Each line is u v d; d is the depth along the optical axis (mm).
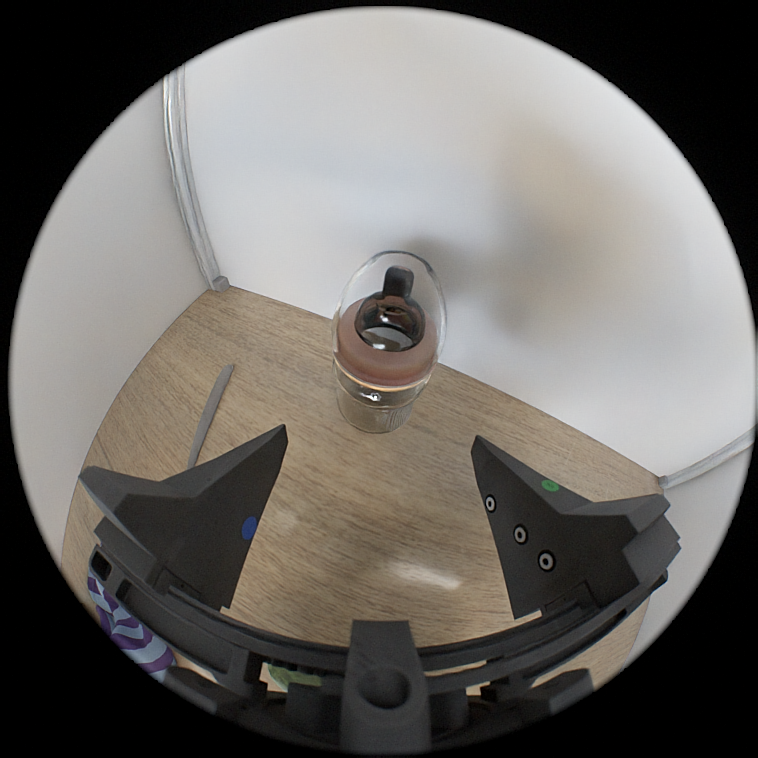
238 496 59
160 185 100
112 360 140
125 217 84
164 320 209
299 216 155
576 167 54
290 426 183
